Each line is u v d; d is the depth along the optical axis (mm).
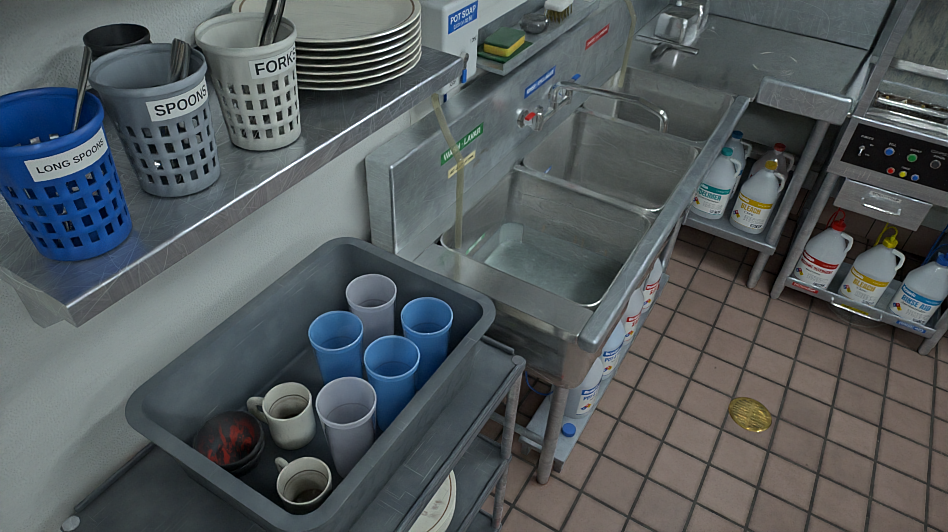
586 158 2178
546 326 1373
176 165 725
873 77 2072
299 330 1255
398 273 1245
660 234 1609
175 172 689
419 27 934
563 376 1577
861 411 2308
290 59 744
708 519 1969
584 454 2120
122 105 628
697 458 2131
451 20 1358
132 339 1041
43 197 568
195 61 688
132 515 1021
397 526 1028
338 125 848
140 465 1087
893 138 2139
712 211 2691
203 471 891
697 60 2449
